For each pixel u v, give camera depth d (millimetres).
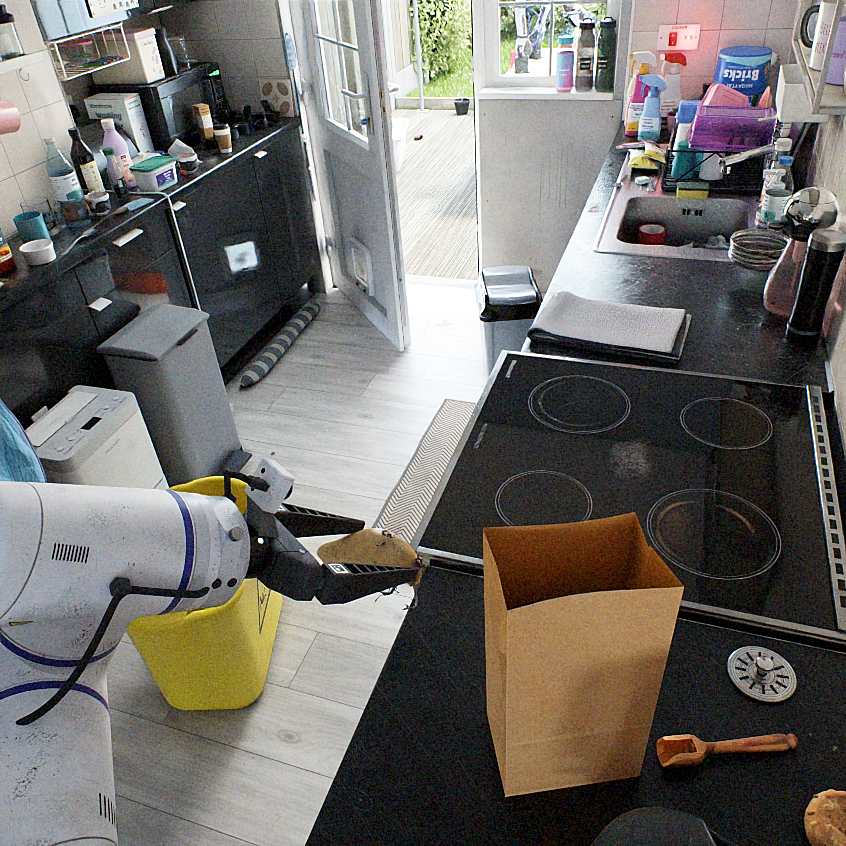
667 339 1528
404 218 4719
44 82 2388
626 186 2328
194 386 2486
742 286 1740
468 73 8002
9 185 2319
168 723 1927
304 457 2793
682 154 2237
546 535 719
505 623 647
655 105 2609
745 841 761
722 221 2218
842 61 1229
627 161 2518
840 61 1231
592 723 749
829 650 935
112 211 2487
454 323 3555
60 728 498
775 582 1010
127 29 2871
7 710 501
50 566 485
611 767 804
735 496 1150
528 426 1333
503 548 729
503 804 809
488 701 872
